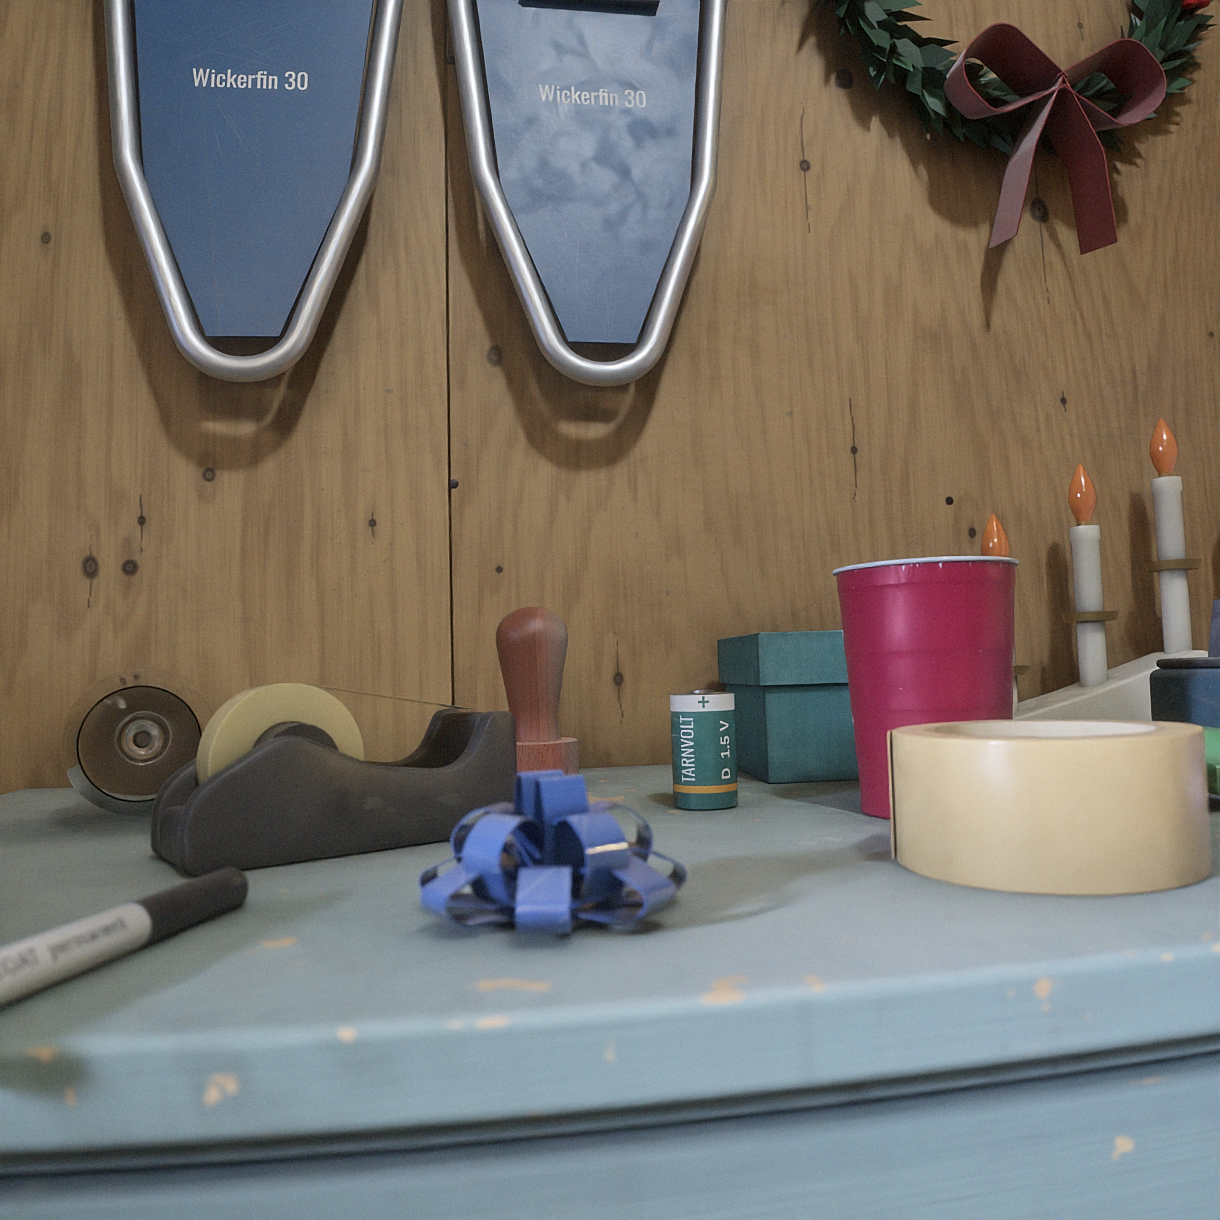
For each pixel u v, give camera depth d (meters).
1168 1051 0.244
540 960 0.240
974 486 0.779
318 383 0.703
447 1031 0.200
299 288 0.658
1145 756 0.284
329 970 0.235
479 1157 0.216
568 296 0.688
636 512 0.733
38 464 0.668
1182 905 0.266
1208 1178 0.240
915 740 0.322
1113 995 0.224
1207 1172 0.241
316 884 0.333
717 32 0.725
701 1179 0.220
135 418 0.681
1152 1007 0.225
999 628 0.427
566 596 0.720
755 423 0.753
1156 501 0.748
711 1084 0.207
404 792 0.400
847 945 0.244
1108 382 0.807
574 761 0.614
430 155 0.729
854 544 0.759
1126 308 0.815
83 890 0.328
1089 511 0.728
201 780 0.380
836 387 0.766
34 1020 0.200
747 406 0.753
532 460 0.724
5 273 0.674
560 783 0.278
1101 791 0.283
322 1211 0.207
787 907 0.285
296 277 0.659
